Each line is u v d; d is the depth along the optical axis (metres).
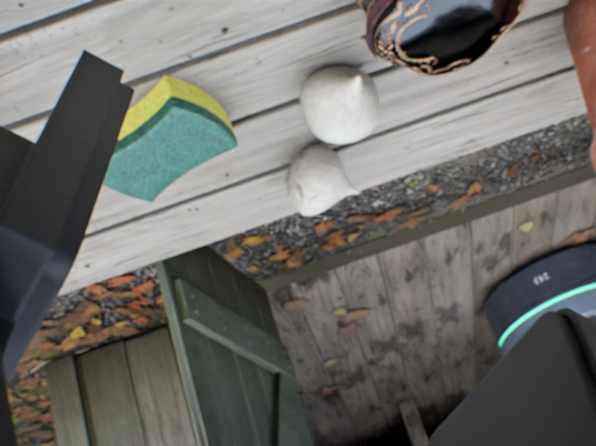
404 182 2.441
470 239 2.813
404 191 2.463
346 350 3.260
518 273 3.035
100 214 0.719
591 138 2.530
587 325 0.122
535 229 2.885
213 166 0.709
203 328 2.056
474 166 2.475
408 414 3.870
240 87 0.641
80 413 2.585
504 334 3.081
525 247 2.975
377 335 3.230
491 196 2.639
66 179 0.083
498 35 0.594
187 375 1.920
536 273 2.998
